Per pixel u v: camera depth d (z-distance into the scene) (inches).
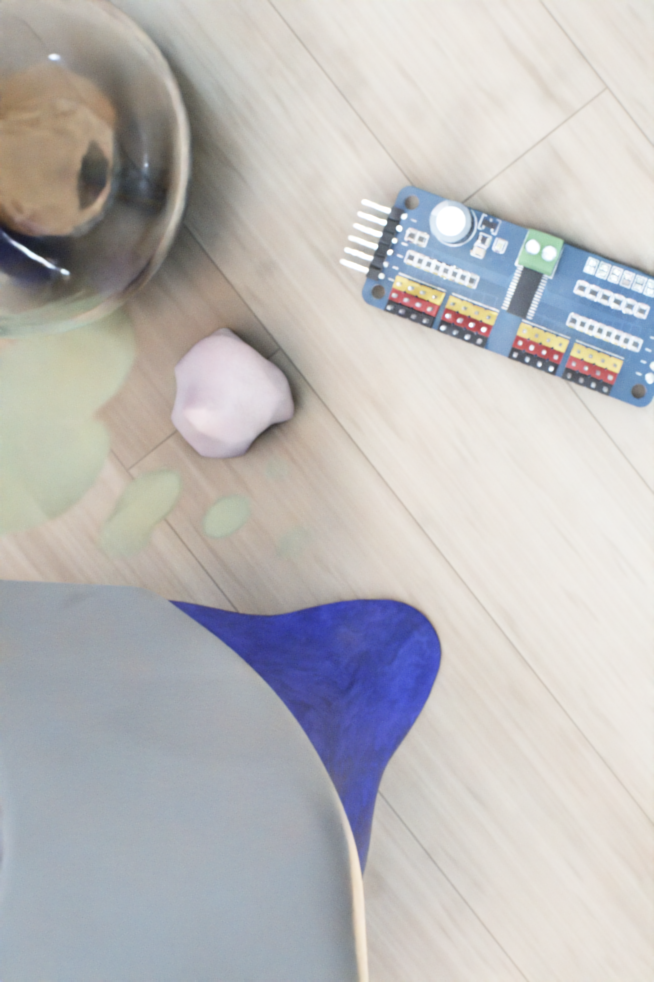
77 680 4.27
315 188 13.83
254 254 13.96
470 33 13.52
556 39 13.44
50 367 14.27
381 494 14.05
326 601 14.22
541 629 14.00
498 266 13.59
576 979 14.31
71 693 4.16
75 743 3.82
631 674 13.95
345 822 3.66
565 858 14.20
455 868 14.34
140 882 3.24
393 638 13.94
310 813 3.55
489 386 13.83
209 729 3.96
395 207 13.55
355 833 13.92
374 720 13.83
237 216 13.94
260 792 3.62
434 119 13.64
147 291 14.11
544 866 14.23
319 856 3.38
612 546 13.85
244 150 13.87
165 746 3.83
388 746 14.08
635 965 14.23
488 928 14.36
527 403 13.80
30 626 4.74
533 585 13.97
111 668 4.39
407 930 14.46
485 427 13.87
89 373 14.23
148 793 3.58
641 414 13.69
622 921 14.20
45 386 14.29
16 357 14.30
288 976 2.99
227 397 13.31
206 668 4.44
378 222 13.61
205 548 14.30
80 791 3.57
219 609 14.27
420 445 13.96
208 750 3.83
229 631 13.94
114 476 14.33
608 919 14.21
